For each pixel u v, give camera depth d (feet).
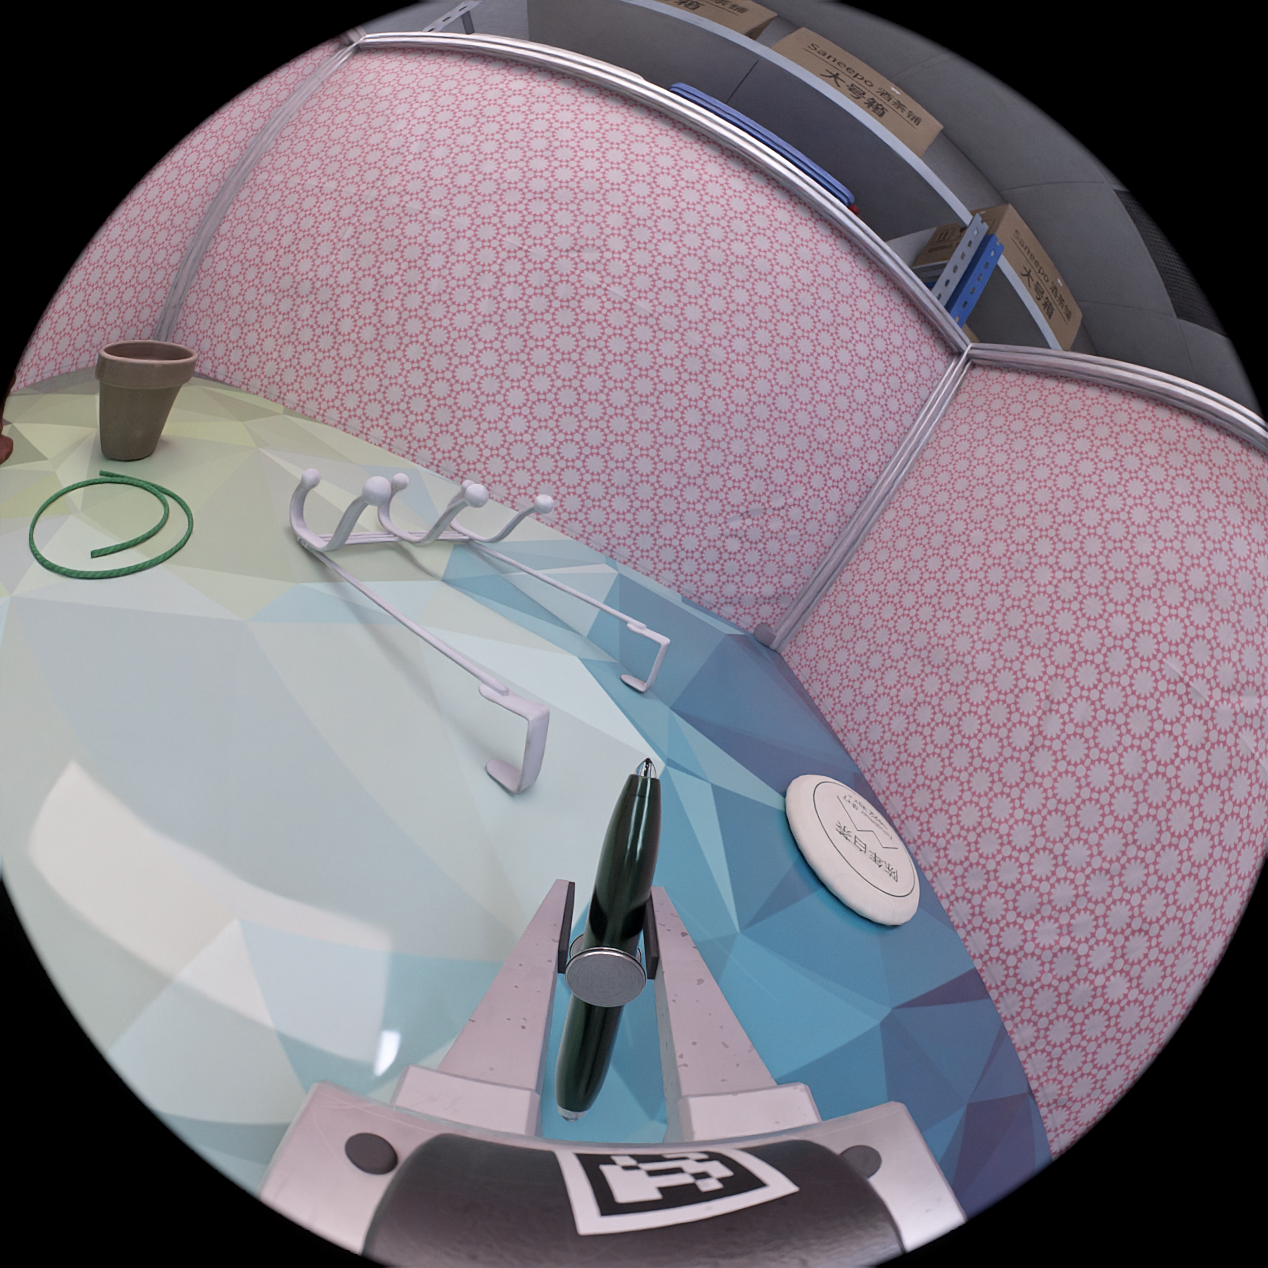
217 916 0.314
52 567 0.354
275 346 1.510
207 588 0.667
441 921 0.510
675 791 1.056
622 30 1.035
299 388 1.661
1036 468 1.424
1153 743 0.730
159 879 0.285
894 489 2.256
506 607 1.343
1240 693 0.425
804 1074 0.506
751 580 2.548
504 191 1.356
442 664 0.968
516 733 0.928
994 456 1.667
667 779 1.080
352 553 1.093
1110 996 0.472
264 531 0.920
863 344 1.911
